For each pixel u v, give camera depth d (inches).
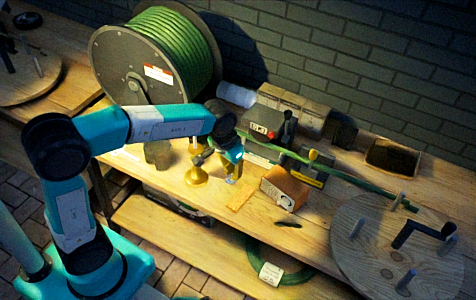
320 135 58.92
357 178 55.37
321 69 58.86
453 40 47.03
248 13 58.60
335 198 52.84
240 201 51.05
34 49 69.22
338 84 59.15
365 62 54.57
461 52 47.49
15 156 85.12
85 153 27.83
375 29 50.79
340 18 52.11
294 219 50.25
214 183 53.53
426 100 53.88
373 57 53.50
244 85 68.36
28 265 40.11
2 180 90.20
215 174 54.61
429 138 57.64
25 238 37.95
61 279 41.94
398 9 47.75
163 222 75.79
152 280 75.89
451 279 43.64
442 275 43.91
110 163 55.70
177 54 49.18
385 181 55.26
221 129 36.48
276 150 54.33
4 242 36.25
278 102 58.92
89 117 28.99
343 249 45.51
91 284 38.47
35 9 82.19
